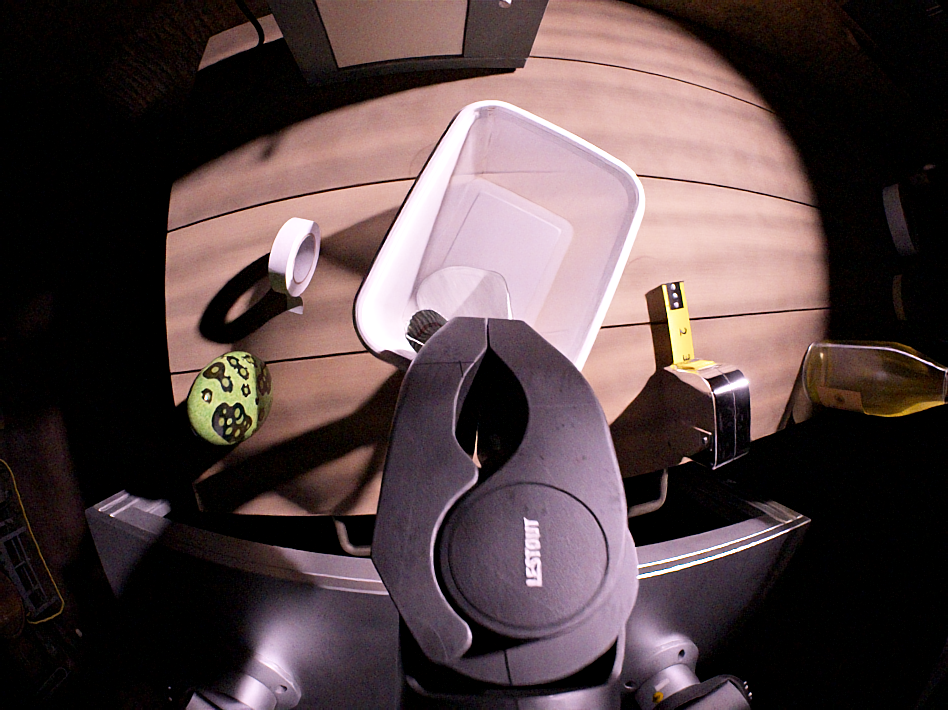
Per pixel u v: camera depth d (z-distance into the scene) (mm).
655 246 335
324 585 242
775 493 1260
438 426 103
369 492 323
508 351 134
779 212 348
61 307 1049
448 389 114
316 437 318
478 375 138
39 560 1019
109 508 246
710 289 341
